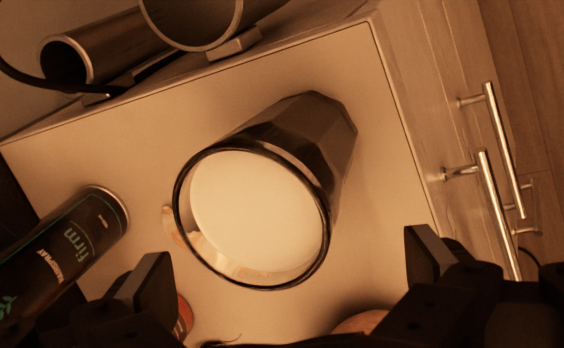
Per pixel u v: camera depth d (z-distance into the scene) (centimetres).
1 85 53.3
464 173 44.7
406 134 36.0
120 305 13.4
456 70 63.7
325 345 10.7
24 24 57.1
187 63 49.5
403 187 37.7
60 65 46.8
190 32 42.3
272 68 37.0
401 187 37.7
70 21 62.8
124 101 42.0
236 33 41.2
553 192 122.8
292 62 36.4
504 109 106.4
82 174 46.4
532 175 122.7
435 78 51.6
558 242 127.4
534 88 114.8
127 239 48.0
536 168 121.7
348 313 43.8
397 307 10.6
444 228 39.3
